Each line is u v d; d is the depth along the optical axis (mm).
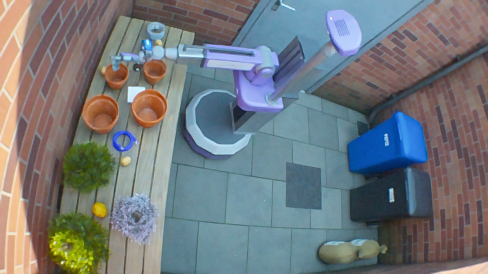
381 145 2475
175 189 2070
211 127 2088
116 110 1124
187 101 2348
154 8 1885
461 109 2055
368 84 2720
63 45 737
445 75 2271
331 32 948
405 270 1856
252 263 2136
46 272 819
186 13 1955
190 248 1970
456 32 1680
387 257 2615
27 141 616
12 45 401
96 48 1206
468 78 1973
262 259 2184
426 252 2146
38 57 567
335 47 956
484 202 1651
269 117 1924
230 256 2080
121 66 1219
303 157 2701
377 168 2681
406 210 1978
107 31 1324
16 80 471
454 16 1523
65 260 646
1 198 464
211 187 2202
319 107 3031
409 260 2317
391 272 1874
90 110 1090
